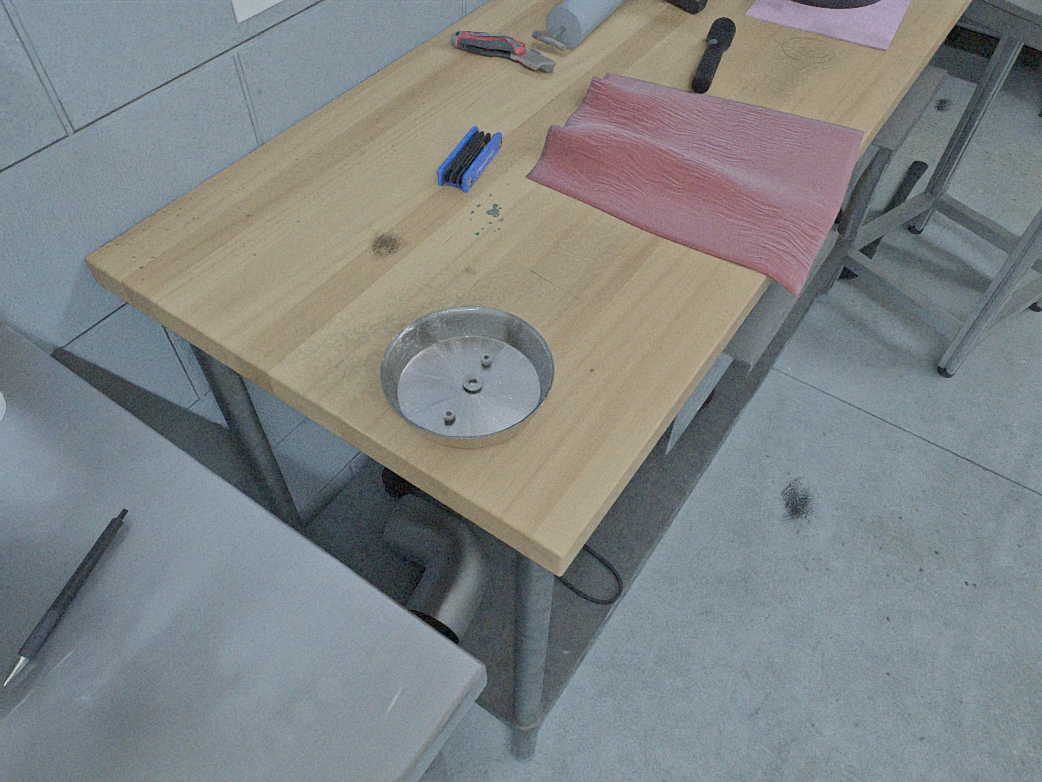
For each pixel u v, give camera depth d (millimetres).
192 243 829
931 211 2187
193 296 779
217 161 904
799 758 1360
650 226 857
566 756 1356
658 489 1442
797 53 1102
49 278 795
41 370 716
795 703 1419
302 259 816
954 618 1526
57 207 767
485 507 634
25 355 727
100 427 677
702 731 1386
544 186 901
